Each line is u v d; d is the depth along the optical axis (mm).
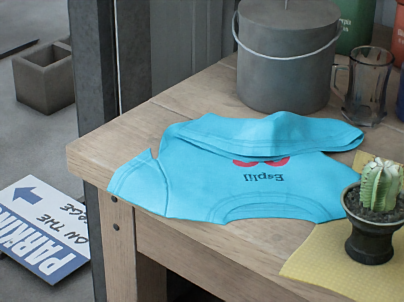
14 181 2422
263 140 991
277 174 967
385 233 789
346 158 1004
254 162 990
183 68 1613
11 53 3218
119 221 1072
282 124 995
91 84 1330
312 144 1010
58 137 2652
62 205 2270
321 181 940
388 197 784
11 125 2720
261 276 924
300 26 1019
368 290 787
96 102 1343
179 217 901
